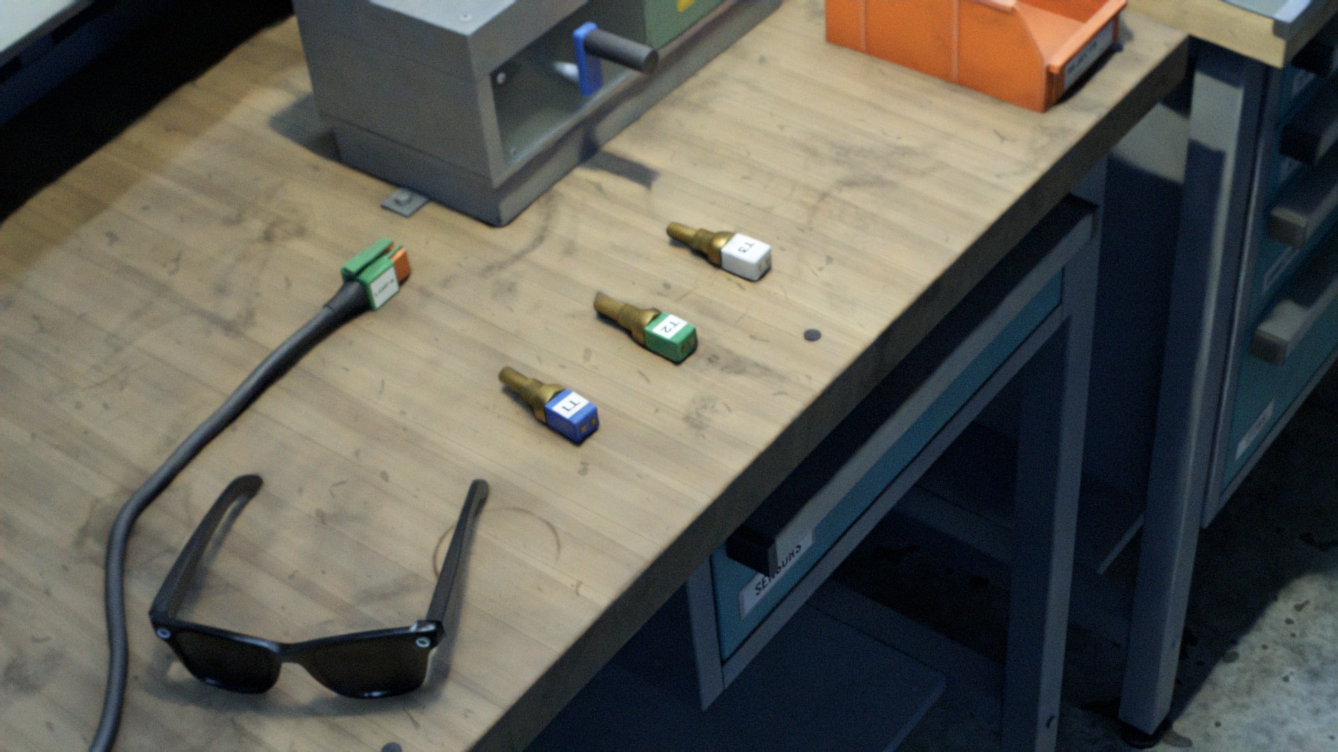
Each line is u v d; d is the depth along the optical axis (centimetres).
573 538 105.2
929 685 190.8
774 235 119.6
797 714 189.2
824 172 123.2
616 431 109.9
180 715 99.0
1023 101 126.4
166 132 129.1
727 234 116.8
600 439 109.5
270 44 134.9
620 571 103.8
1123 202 163.4
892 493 134.8
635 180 123.3
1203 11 136.3
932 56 127.9
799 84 129.0
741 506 109.8
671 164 124.1
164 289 119.0
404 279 118.4
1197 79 144.7
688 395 111.4
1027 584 174.5
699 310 115.6
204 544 101.7
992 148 124.3
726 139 125.5
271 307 117.4
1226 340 166.6
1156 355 173.6
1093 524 202.5
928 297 117.3
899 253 118.2
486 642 101.2
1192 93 151.1
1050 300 142.6
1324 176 162.7
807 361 112.8
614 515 106.1
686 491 107.0
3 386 114.5
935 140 124.9
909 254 118.1
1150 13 139.2
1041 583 173.3
